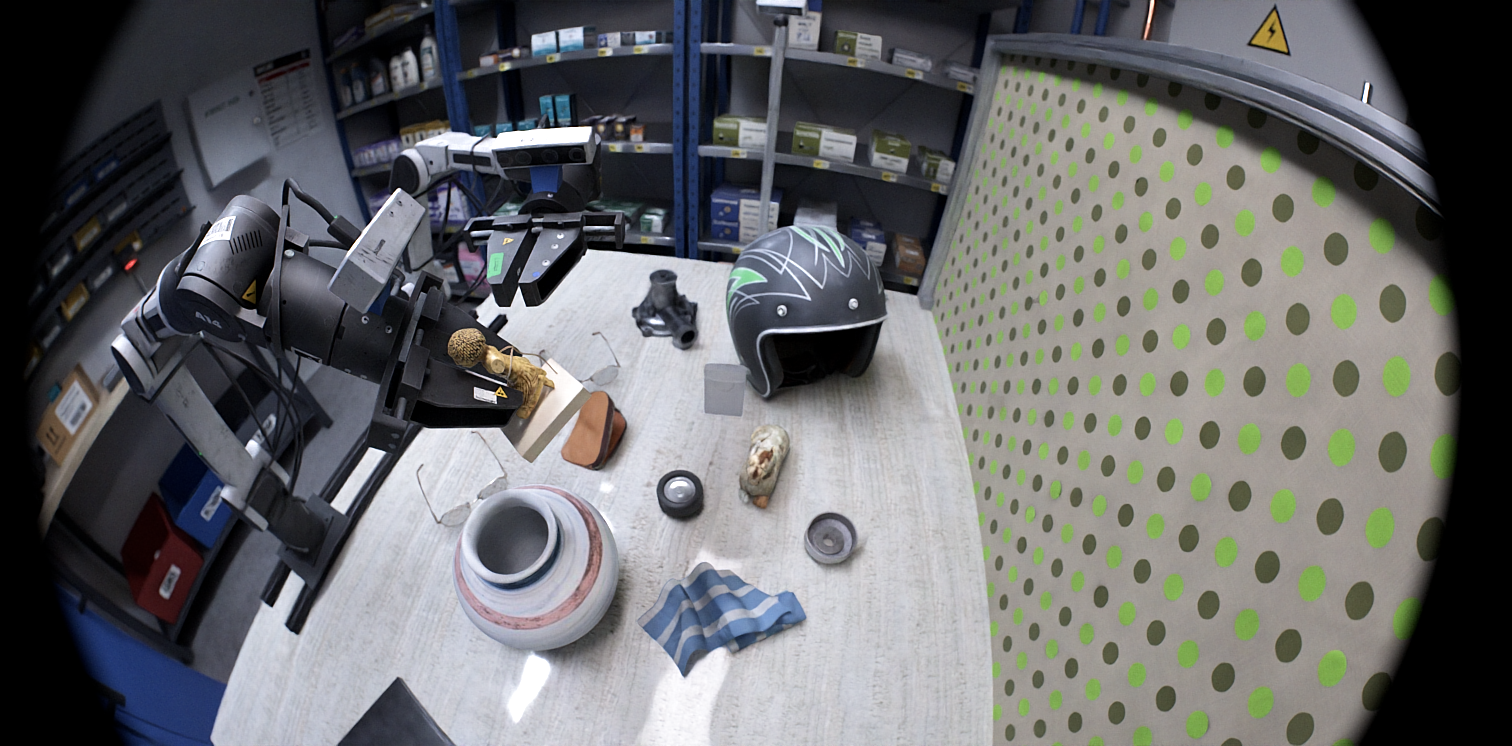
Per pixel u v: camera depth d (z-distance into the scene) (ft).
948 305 2.704
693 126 4.145
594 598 1.152
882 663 1.319
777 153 4.209
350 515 1.444
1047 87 1.364
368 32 3.331
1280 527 0.331
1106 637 0.759
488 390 0.789
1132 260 0.944
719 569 1.599
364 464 1.733
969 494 1.890
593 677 1.231
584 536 1.241
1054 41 1.122
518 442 0.896
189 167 1.896
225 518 2.570
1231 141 0.462
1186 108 0.593
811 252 1.799
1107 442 1.007
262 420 3.320
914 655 1.335
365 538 1.441
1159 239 0.810
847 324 1.771
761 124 4.120
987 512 1.713
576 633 1.103
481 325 0.896
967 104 4.273
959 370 2.377
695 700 1.210
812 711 1.192
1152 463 0.790
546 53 3.763
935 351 2.704
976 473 1.918
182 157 1.705
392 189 1.362
